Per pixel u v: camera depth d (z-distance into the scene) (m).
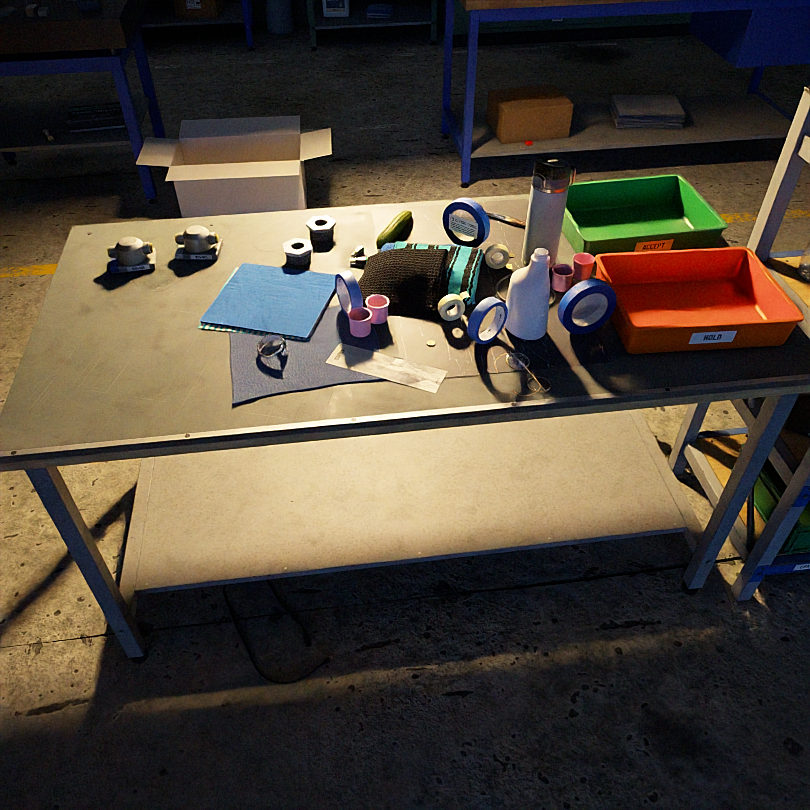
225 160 3.574
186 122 3.555
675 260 1.617
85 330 1.536
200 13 5.220
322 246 1.770
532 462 2.143
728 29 3.594
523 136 3.695
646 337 1.433
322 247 1.767
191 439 1.308
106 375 1.432
